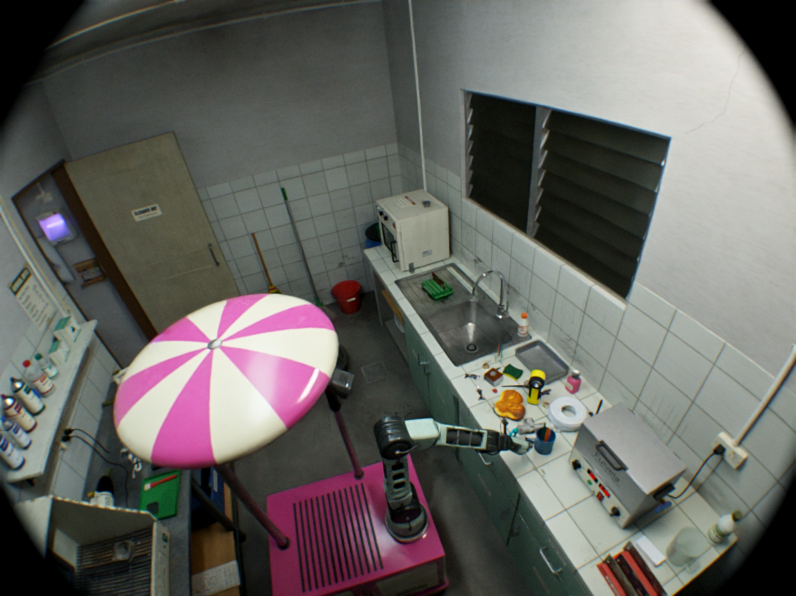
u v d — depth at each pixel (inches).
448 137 97.54
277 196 129.57
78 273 117.81
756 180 34.51
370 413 113.65
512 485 63.12
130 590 47.47
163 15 71.08
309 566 59.84
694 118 38.94
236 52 102.20
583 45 49.75
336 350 37.83
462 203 101.53
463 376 78.39
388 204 112.00
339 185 135.27
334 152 128.48
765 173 33.27
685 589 58.12
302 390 32.95
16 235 67.75
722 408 45.98
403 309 98.69
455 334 99.72
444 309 96.96
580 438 55.14
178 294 126.12
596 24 46.33
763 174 33.53
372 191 140.93
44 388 59.44
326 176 131.88
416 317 95.46
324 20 105.52
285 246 140.49
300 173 128.15
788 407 36.44
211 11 84.31
